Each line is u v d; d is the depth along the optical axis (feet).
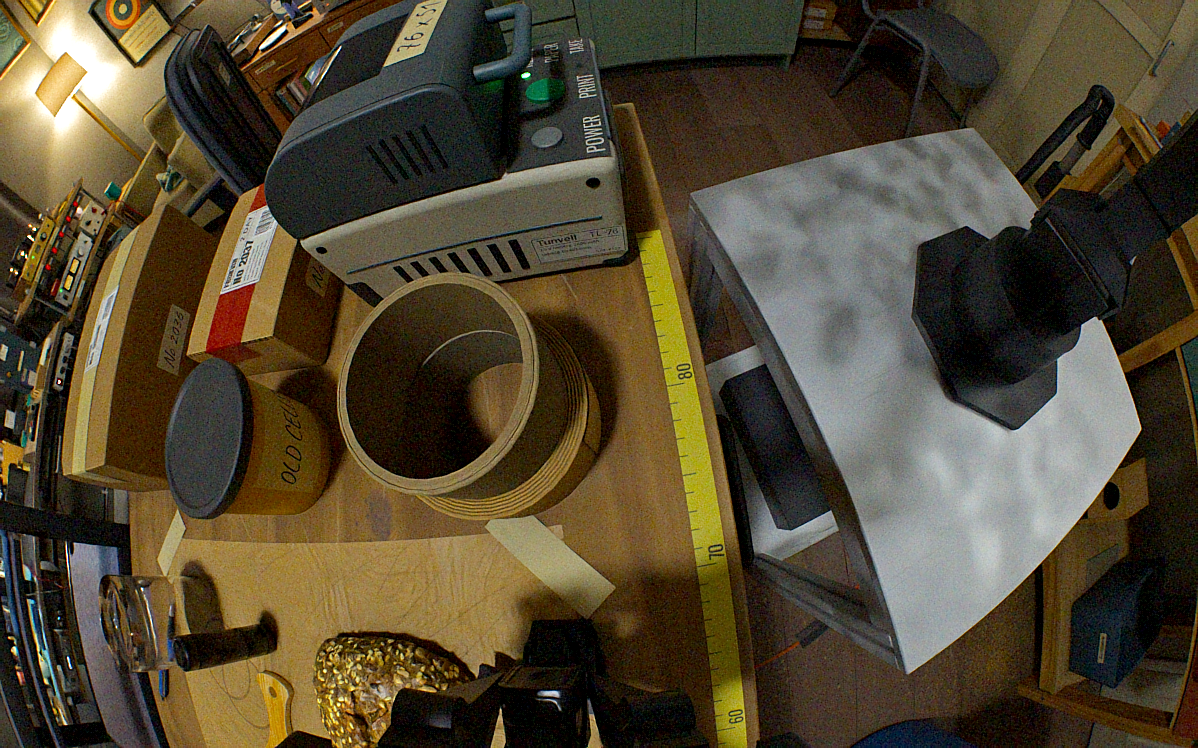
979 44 2.776
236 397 0.573
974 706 2.239
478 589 0.703
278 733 0.598
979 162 1.200
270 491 0.642
